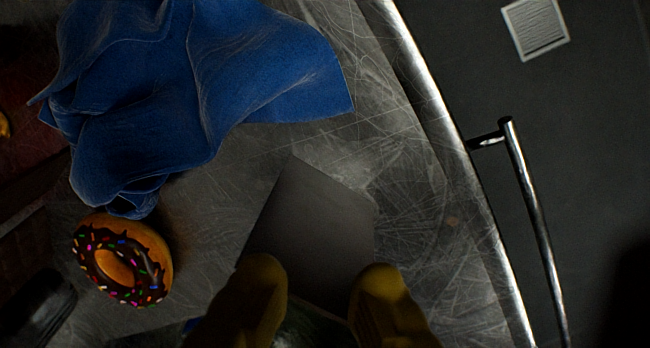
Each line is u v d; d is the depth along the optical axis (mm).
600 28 925
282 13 207
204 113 213
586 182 1150
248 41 204
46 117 231
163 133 212
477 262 278
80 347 426
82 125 219
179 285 331
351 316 142
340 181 261
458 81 1071
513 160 317
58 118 210
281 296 138
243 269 133
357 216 236
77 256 286
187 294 335
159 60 230
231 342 103
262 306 120
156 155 210
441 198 258
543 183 1175
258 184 271
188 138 225
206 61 201
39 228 309
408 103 231
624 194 1146
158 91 222
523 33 977
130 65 207
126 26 173
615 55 950
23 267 294
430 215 265
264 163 263
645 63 938
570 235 1250
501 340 316
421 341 109
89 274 292
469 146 328
